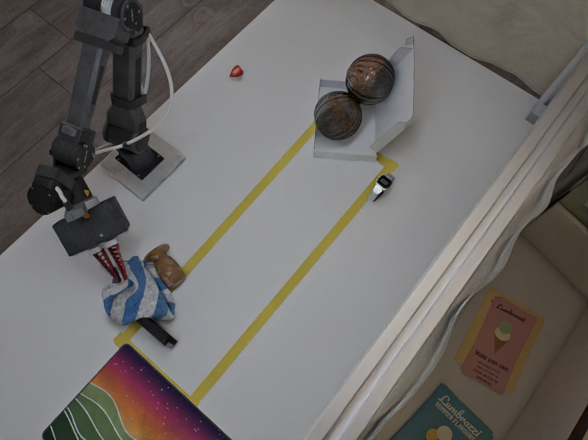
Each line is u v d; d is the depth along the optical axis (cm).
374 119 124.7
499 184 55.3
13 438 98.4
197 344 104.9
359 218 115.3
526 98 127.2
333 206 116.4
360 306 107.8
